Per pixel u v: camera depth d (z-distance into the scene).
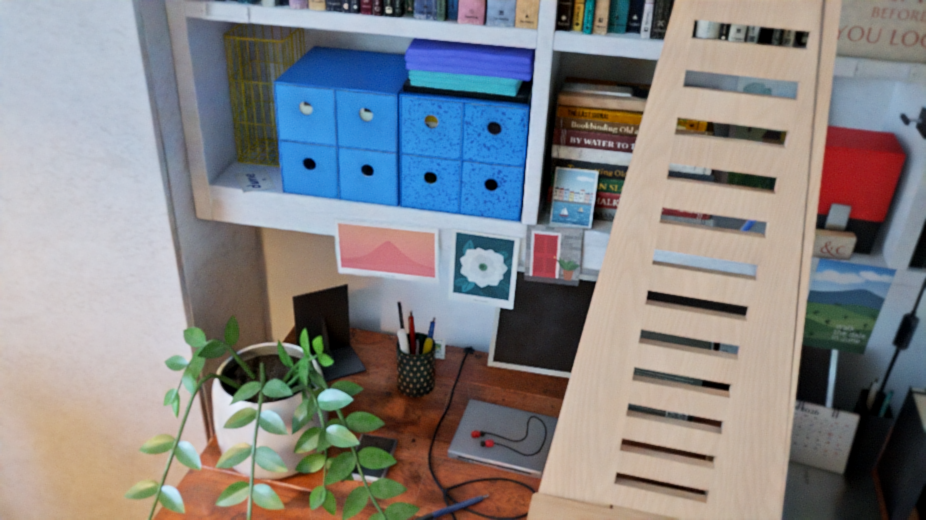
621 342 1.150
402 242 1.410
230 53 1.436
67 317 1.522
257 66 1.525
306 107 1.332
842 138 1.253
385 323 1.798
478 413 1.508
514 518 1.323
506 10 1.193
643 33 1.176
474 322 1.751
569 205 1.344
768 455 1.156
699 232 1.072
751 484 1.177
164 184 1.354
